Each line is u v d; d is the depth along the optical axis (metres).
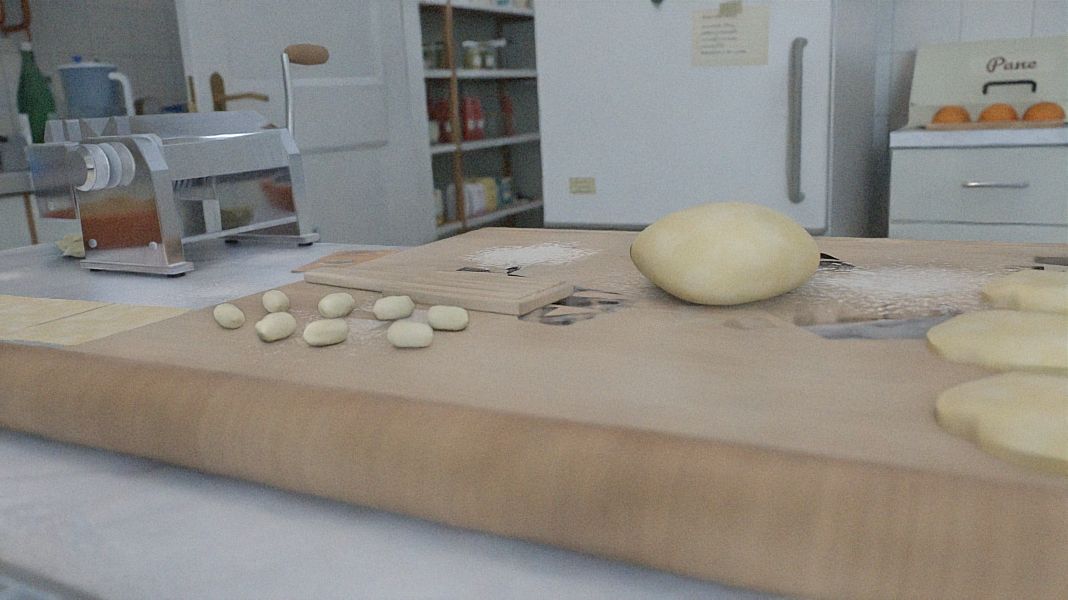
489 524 0.281
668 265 0.502
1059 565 0.203
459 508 0.283
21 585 0.256
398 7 2.768
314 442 0.309
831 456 0.246
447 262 0.699
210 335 0.507
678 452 0.256
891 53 2.140
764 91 1.616
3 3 2.397
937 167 1.757
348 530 0.305
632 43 1.718
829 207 1.668
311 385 0.335
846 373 0.381
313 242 1.002
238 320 0.516
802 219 1.635
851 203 1.876
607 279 0.602
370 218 2.749
